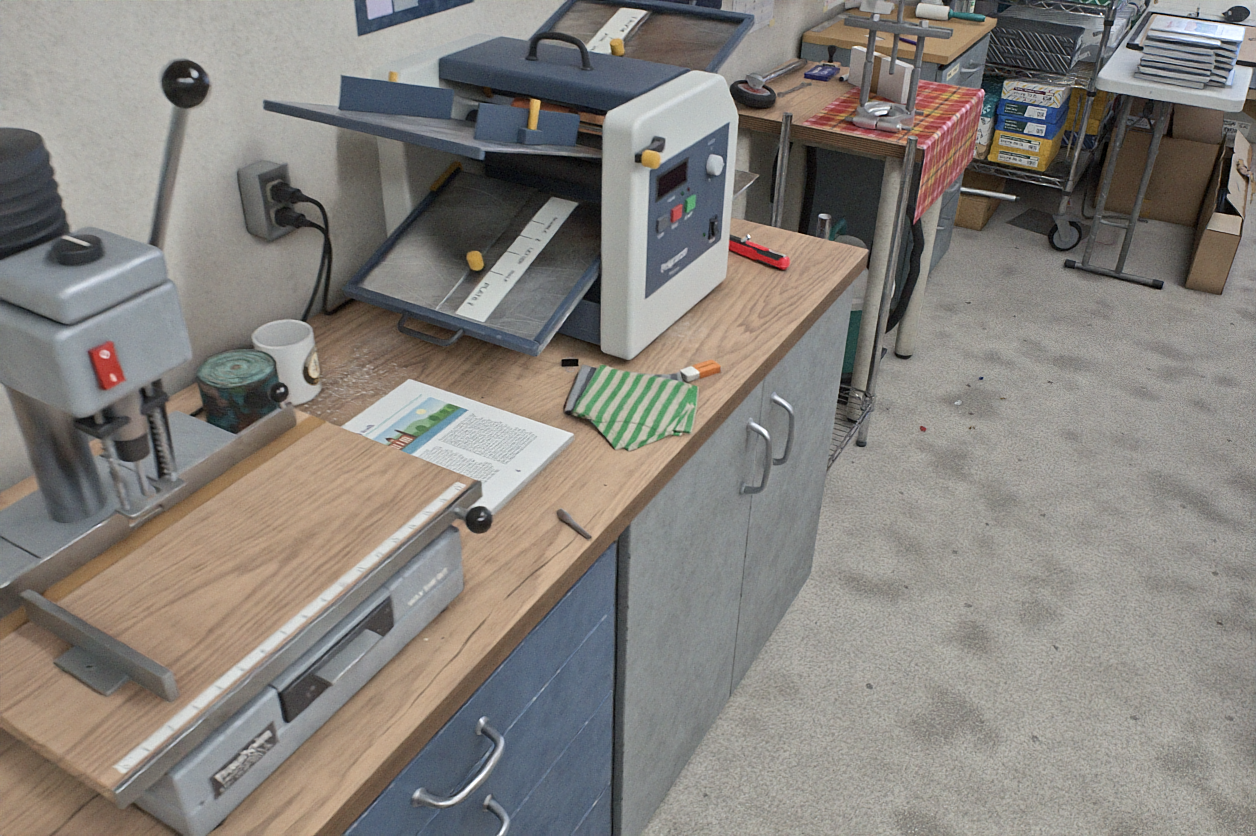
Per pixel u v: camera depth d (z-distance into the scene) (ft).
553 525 4.237
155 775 2.750
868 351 9.601
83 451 3.605
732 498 5.679
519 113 4.480
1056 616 7.910
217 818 3.001
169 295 3.143
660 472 4.575
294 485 3.727
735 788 6.575
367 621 3.366
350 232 5.818
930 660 7.514
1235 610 7.994
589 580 4.328
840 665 7.459
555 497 4.389
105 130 4.345
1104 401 10.480
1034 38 12.542
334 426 4.041
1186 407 10.420
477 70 5.256
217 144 4.864
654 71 5.207
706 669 6.199
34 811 3.072
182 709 2.876
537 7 6.711
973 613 7.922
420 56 5.381
